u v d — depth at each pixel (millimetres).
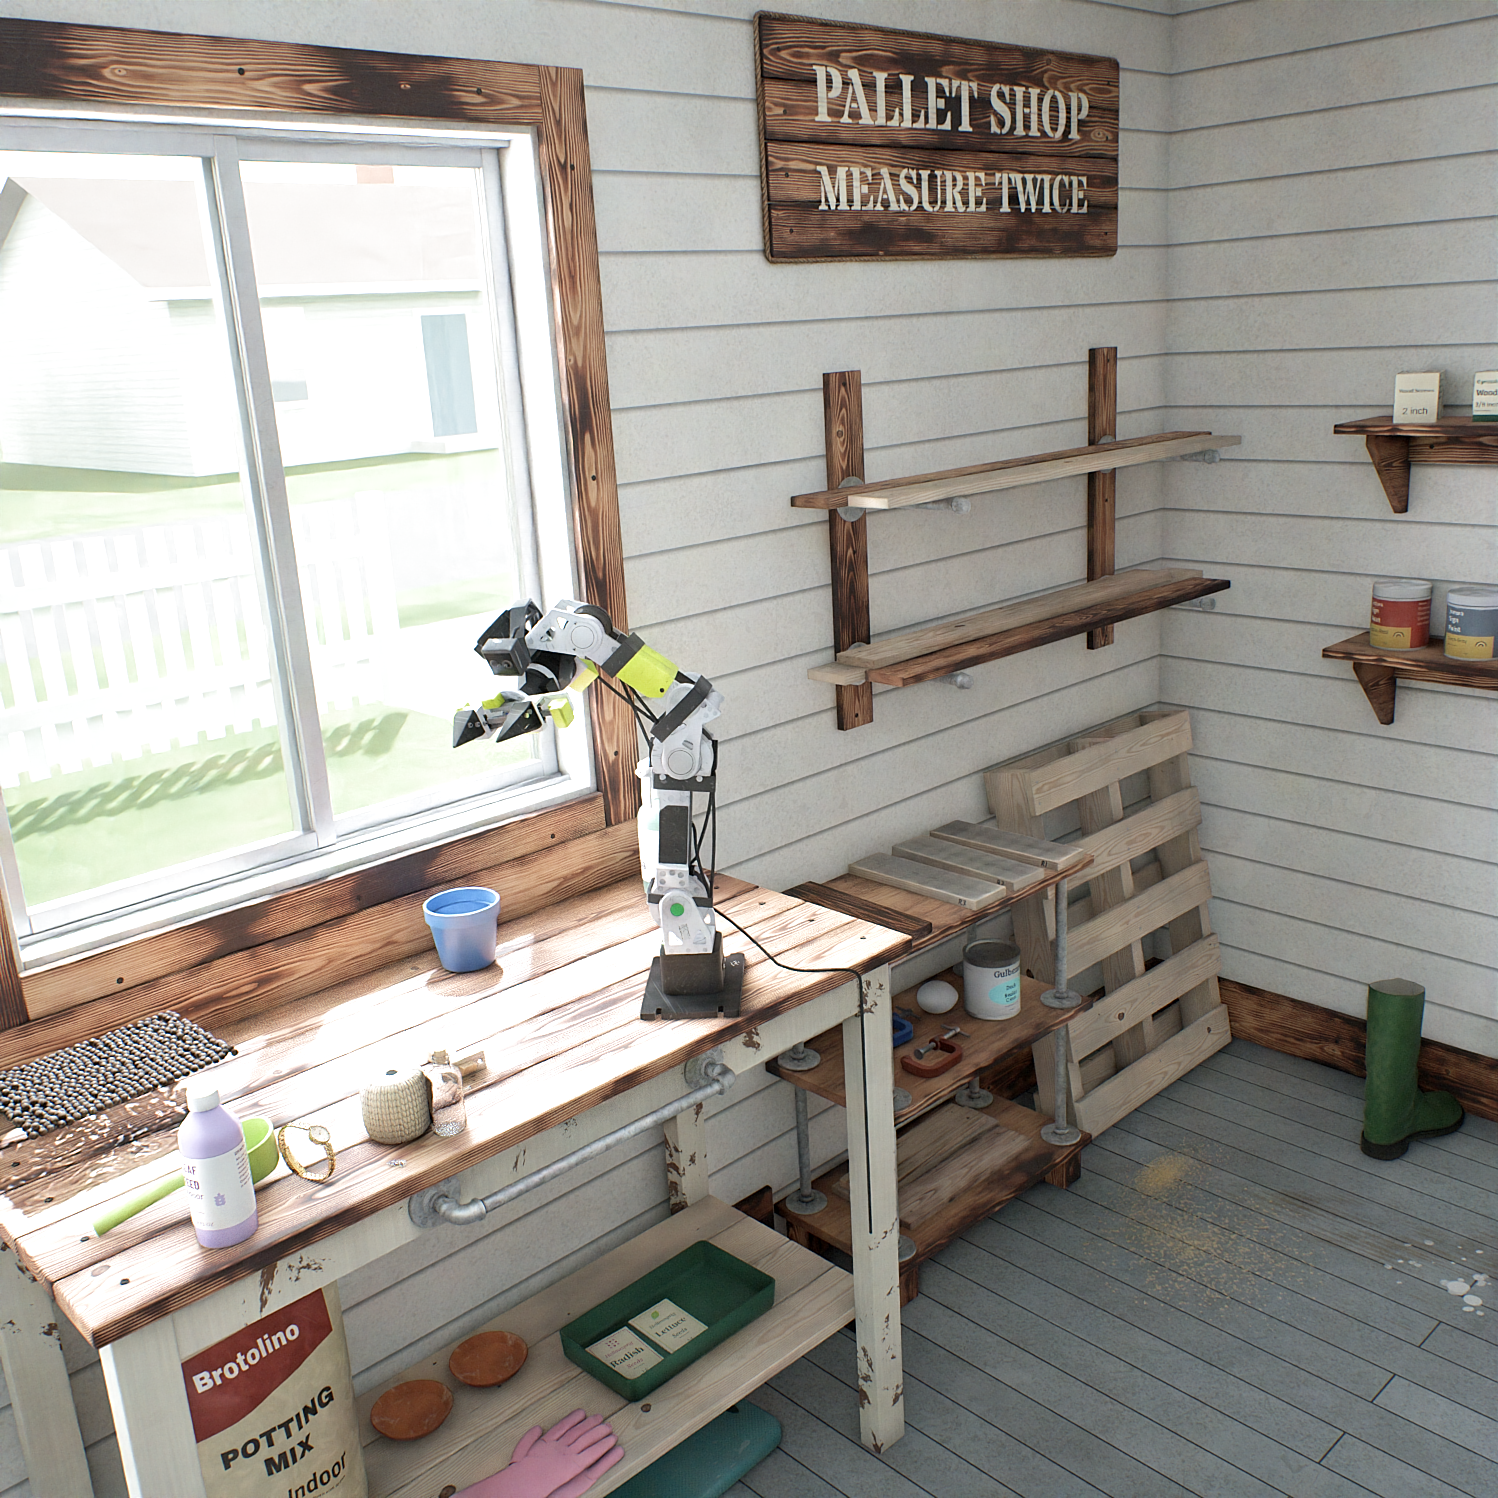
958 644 2671
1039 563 3069
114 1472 1966
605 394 2210
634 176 2204
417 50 1934
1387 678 3023
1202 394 3224
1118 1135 3144
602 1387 2120
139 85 1687
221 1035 1912
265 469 1941
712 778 1853
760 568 2517
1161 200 3159
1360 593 3070
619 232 2202
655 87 2204
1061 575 3130
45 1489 1829
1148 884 3430
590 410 2196
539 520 2268
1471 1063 3117
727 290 2365
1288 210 2994
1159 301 3216
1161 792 3411
